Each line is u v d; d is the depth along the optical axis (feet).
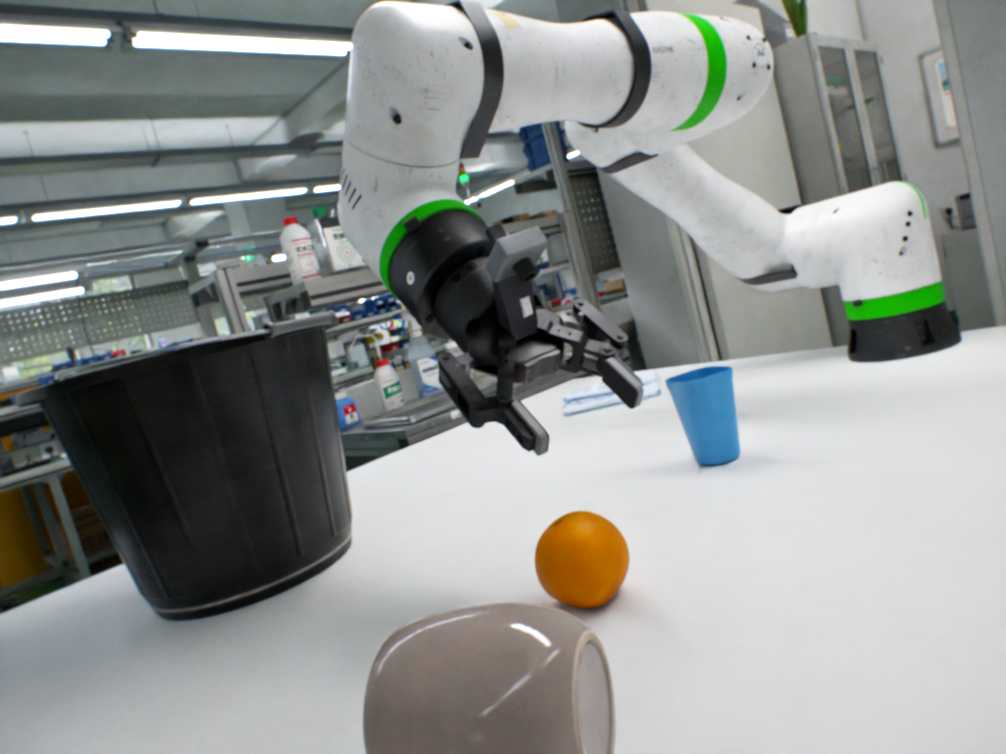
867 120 11.953
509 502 2.740
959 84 6.532
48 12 9.939
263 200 26.302
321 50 12.922
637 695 1.301
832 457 2.285
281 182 23.159
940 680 1.130
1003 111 6.352
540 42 2.027
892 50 15.395
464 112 1.928
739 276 3.906
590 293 9.131
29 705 2.005
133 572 2.375
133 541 2.291
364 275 5.873
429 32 1.789
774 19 11.269
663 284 9.423
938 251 15.770
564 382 6.135
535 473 3.071
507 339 1.722
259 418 2.291
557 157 9.312
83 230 30.423
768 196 10.662
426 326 1.927
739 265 3.775
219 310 15.860
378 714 1.025
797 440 2.558
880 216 3.321
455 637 1.043
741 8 10.725
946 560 1.482
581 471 2.908
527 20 2.054
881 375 3.173
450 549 2.378
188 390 2.170
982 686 1.092
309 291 5.535
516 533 2.362
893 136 12.690
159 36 10.830
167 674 1.965
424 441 4.623
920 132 15.421
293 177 27.470
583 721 0.994
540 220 8.848
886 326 3.402
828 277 3.623
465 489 3.115
